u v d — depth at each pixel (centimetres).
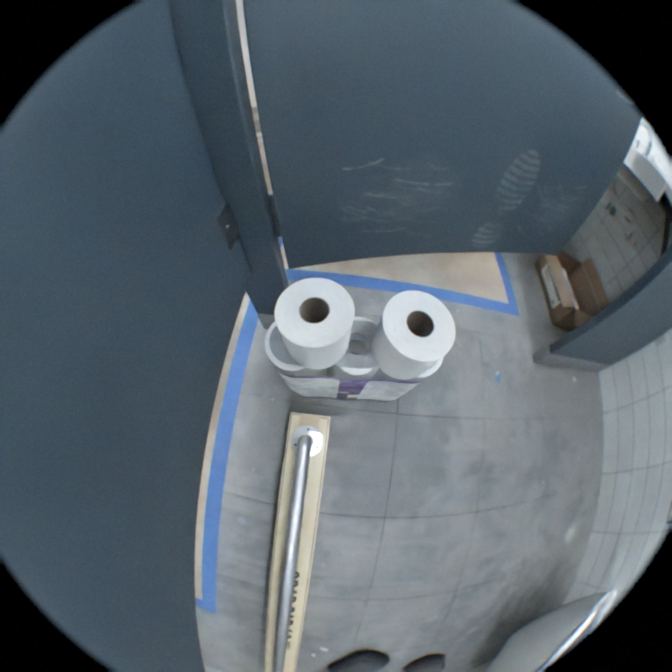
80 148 6.7
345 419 65.9
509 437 61.3
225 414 66.1
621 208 33.7
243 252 42.6
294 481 46.3
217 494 56.9
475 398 66.9
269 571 48.0
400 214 39.2
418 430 64.1
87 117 5.3
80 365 12.6
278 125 21.6
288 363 40.8
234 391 68.8
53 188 6.1
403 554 49.7
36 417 7.6
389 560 49.2
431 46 10.6
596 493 44.6
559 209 35.1
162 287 22.6
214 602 40.7
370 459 61.5
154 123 12.6
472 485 56.5
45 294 8.4
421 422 64.9
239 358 72.7
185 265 26.1
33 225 5.7
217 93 15.6
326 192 33.1
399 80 16.4
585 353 55.1
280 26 8.6
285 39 10.5
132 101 8.4
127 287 17.3
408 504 55.9
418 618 38.1
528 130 19.1
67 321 10.9
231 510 55.4
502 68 10.1
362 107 20.4
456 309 79.1
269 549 51.0
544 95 10.9
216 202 29.4
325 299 34.0
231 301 41.2
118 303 16.5
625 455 36.3
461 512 53.5
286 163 27.2
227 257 36.8
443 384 69.0
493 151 25.2
